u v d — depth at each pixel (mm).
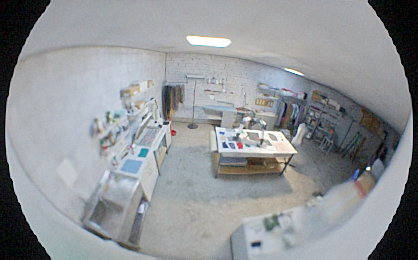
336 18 164
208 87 4510
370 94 686
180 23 780
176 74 4210
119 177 1513
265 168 2967
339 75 995
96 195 1111
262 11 416
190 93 4630
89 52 842
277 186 2681
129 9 378
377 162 498
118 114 1662
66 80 632
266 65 4045
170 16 606
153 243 1350
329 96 3901
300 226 678
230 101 4805
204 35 1211
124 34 857
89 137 1141
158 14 545
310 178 2844
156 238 1448
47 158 441
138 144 2277
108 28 557
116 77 1581
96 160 1269
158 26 812
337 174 2843
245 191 2568
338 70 828
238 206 2223
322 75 1711
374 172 516
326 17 205
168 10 503
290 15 351
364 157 2889
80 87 877
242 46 1608
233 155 2522
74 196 722
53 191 425
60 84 561
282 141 2912
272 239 1014
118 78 1644
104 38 776
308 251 144
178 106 4652
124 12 395
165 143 3223
